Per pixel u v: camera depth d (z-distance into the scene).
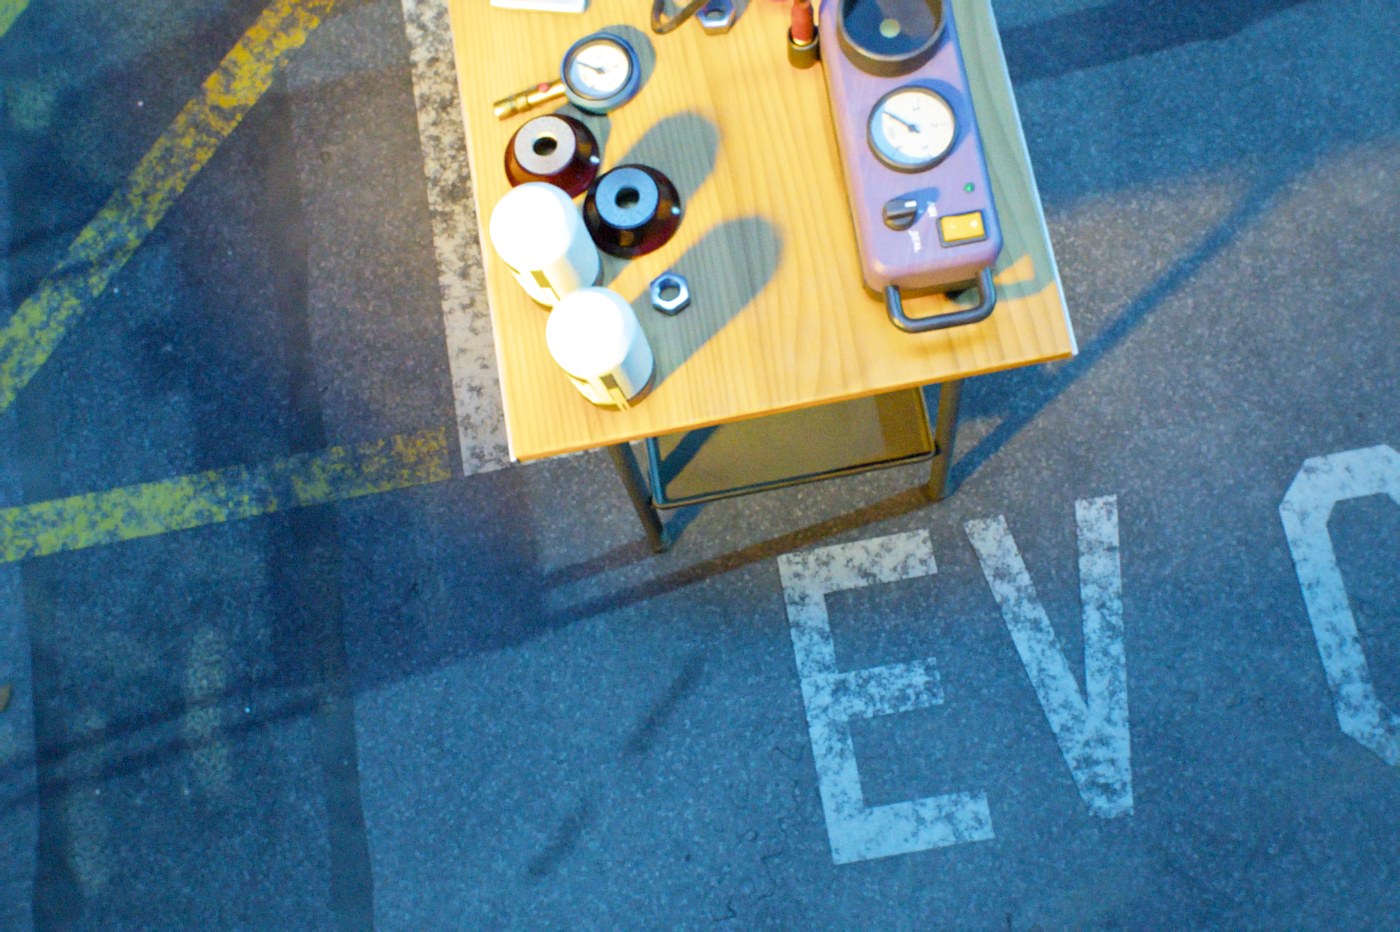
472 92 1.050
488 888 1.641
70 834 1.706
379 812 1.675
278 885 1.666
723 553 1.711
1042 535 1.678
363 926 1.644
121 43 1.975
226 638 1.747
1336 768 1.581
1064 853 1.587
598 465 1.754
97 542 1.794
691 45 1.041
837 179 1.003
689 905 1.614
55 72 1.974
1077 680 1.632
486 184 1.030
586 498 1.745
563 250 0.889
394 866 1.658
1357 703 1.594
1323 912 1.545
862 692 1.652
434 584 1.737
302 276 1.858
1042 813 1.600
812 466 1.484
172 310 1.865
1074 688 1.629
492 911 1.634
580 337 0.862
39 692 1.753
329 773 1.692
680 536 1.721
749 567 1.703
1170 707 1.614
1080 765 1.608
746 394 0.971
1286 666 1.613
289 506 1.780
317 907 1.655
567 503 1.746
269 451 1.803
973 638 1.656
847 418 1.493
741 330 0.983
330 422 1.804
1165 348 1.719
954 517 1.693
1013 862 1.590
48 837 1.707
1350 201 1.741
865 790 1.625
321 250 1.865
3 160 1.946
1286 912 1.549
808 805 1.628
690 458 1.499
